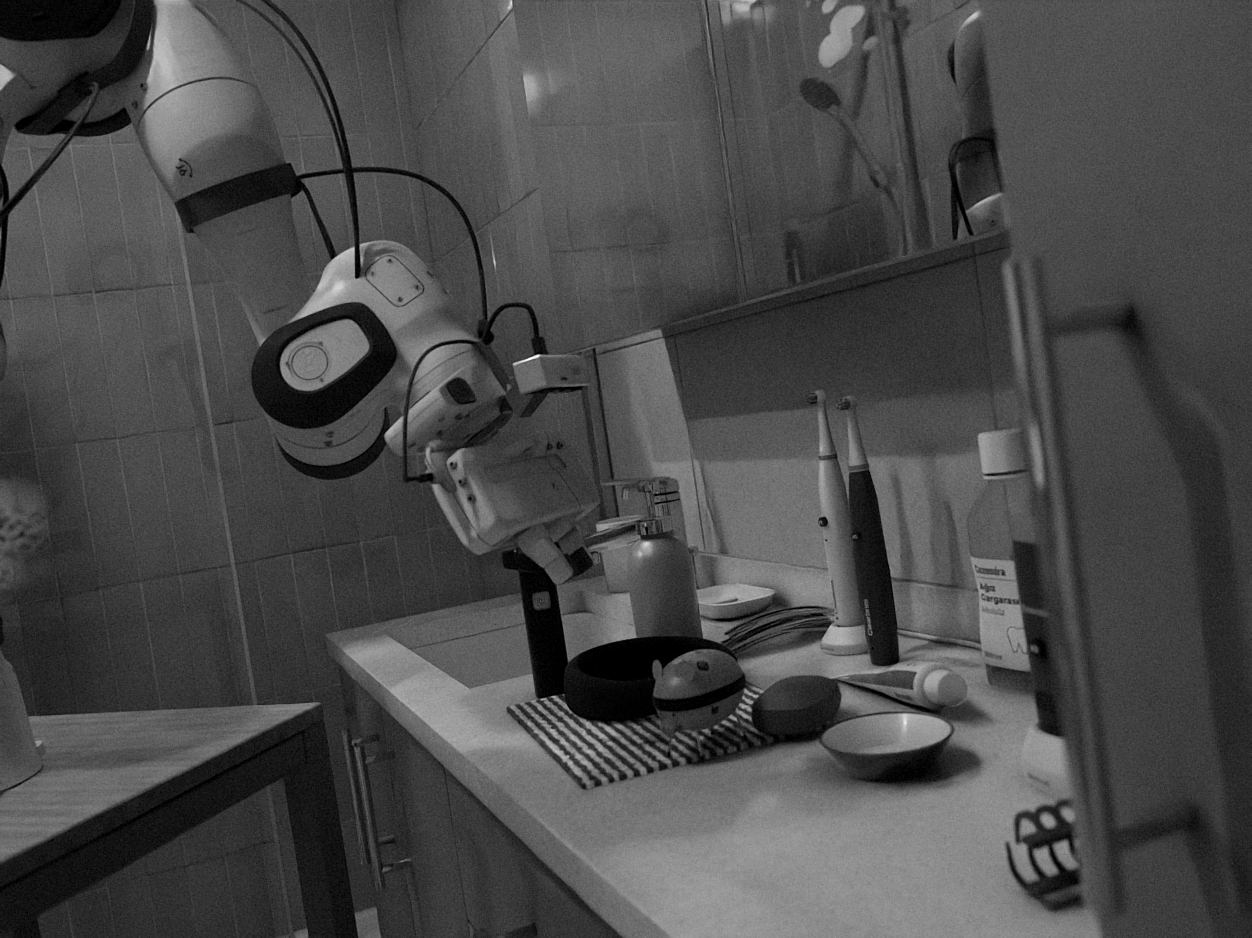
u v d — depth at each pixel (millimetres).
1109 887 342
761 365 1340
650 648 1077
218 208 926
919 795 698
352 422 892
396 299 899
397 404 915
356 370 866
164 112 911
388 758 1302
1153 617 362
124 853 788
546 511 885
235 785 897
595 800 773
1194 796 358
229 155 916
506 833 884
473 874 1015
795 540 1328
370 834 1291
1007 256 948
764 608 1318
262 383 868
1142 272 347
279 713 987
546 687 1071
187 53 923
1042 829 540
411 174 953
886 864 608
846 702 917
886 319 1110
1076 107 360
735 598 1394
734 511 1455
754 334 1344
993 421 993
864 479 1007
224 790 885
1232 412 326
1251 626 330
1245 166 311
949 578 1081
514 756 902
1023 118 381
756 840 665
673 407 1573
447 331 906
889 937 530
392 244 926
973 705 861
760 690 976
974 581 1048
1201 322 330
